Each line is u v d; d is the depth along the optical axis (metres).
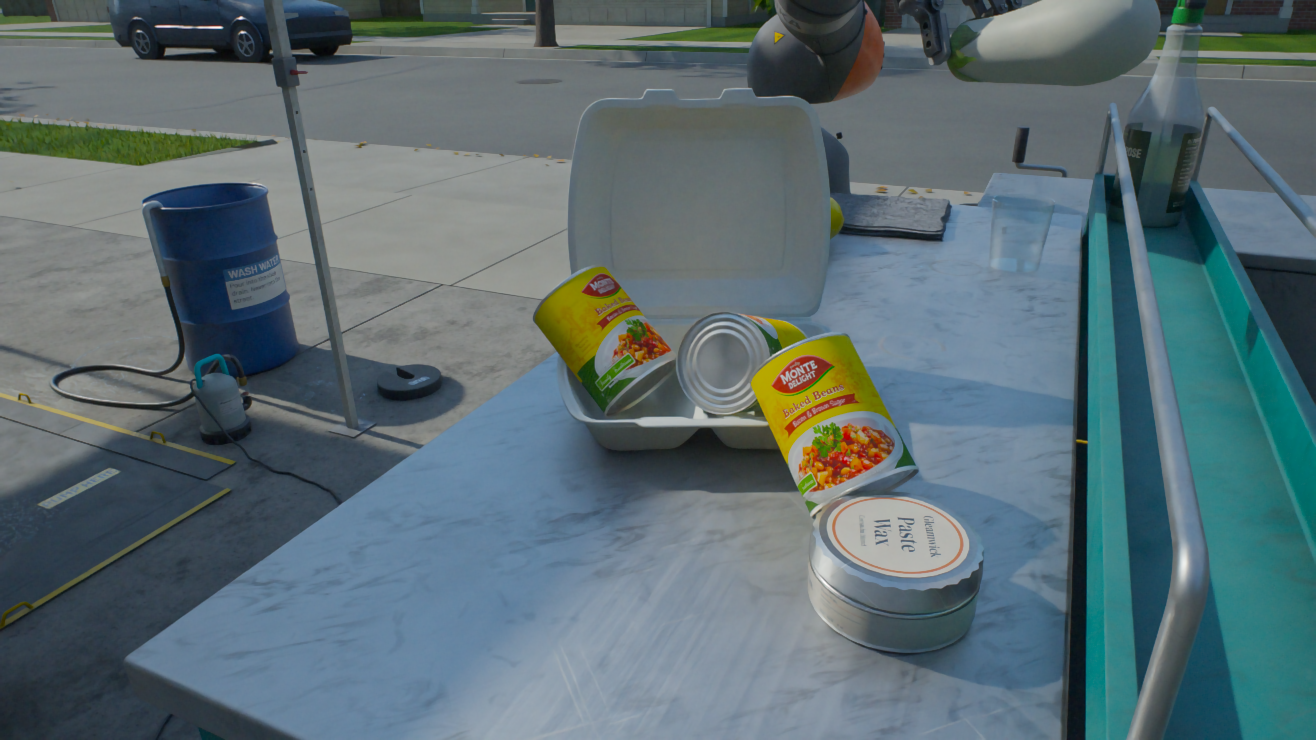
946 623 0.450
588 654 0.459
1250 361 0.683
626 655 0.458
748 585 0.510
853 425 0.527
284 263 4.112
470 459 0.649
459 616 0.488
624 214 0.778
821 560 0.469
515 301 3.579
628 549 0.544
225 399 2.463
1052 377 0.768
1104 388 0.579
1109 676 0.341
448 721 0.419
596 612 0.490
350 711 0.425
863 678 0.441
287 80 2.133
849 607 0.456
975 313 0.916
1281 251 1.250
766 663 0.452
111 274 3.991
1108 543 0.421
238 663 0.456
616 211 0.777
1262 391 0.635
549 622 0.483
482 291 3.700
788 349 0.550
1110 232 1.069
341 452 2.442
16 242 4.521
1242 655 0.403
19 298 3.697
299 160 2.228
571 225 0.756
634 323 0.670
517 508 0.588
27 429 2.586
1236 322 0.752
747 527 0.564
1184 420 0.617
